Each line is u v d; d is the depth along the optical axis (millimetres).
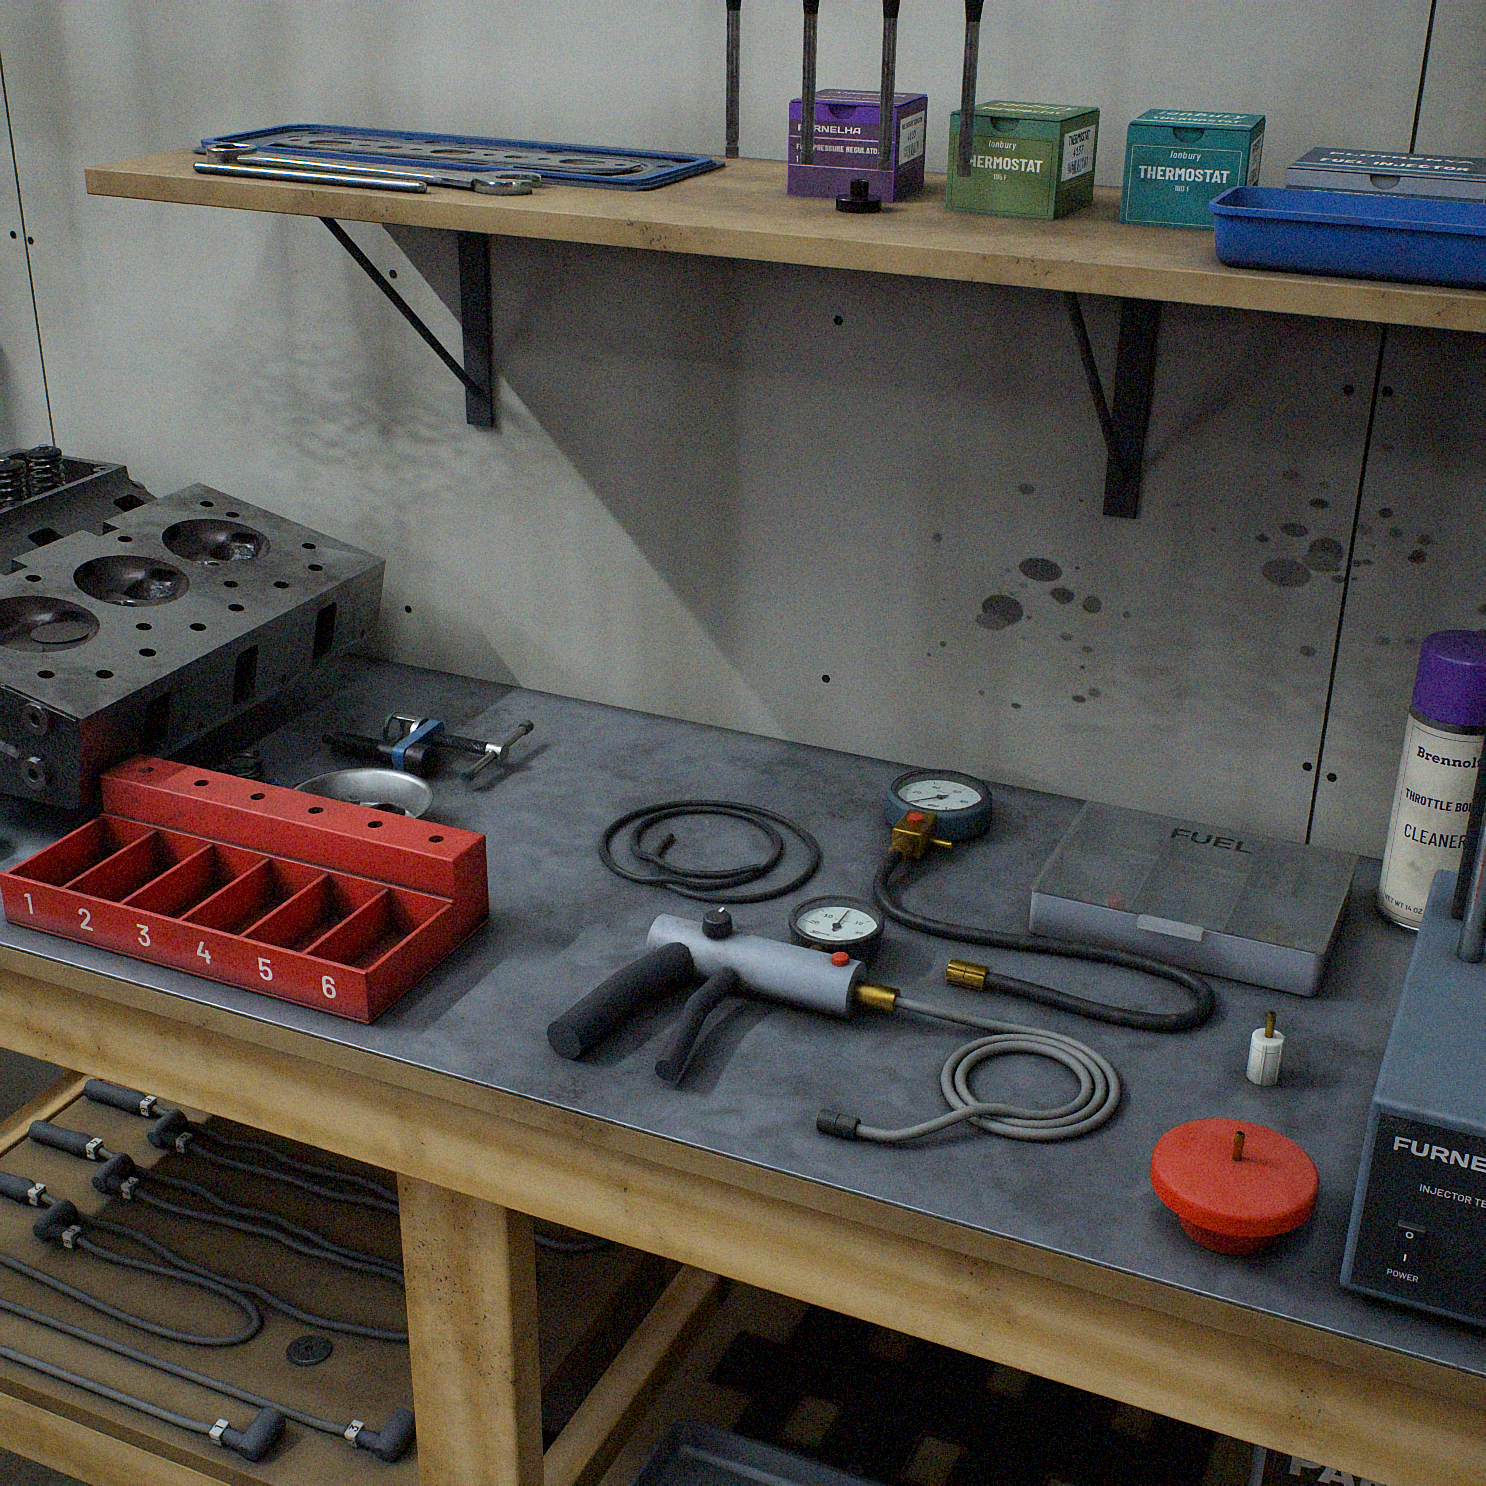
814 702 1641
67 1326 1706
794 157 1310
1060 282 1132
